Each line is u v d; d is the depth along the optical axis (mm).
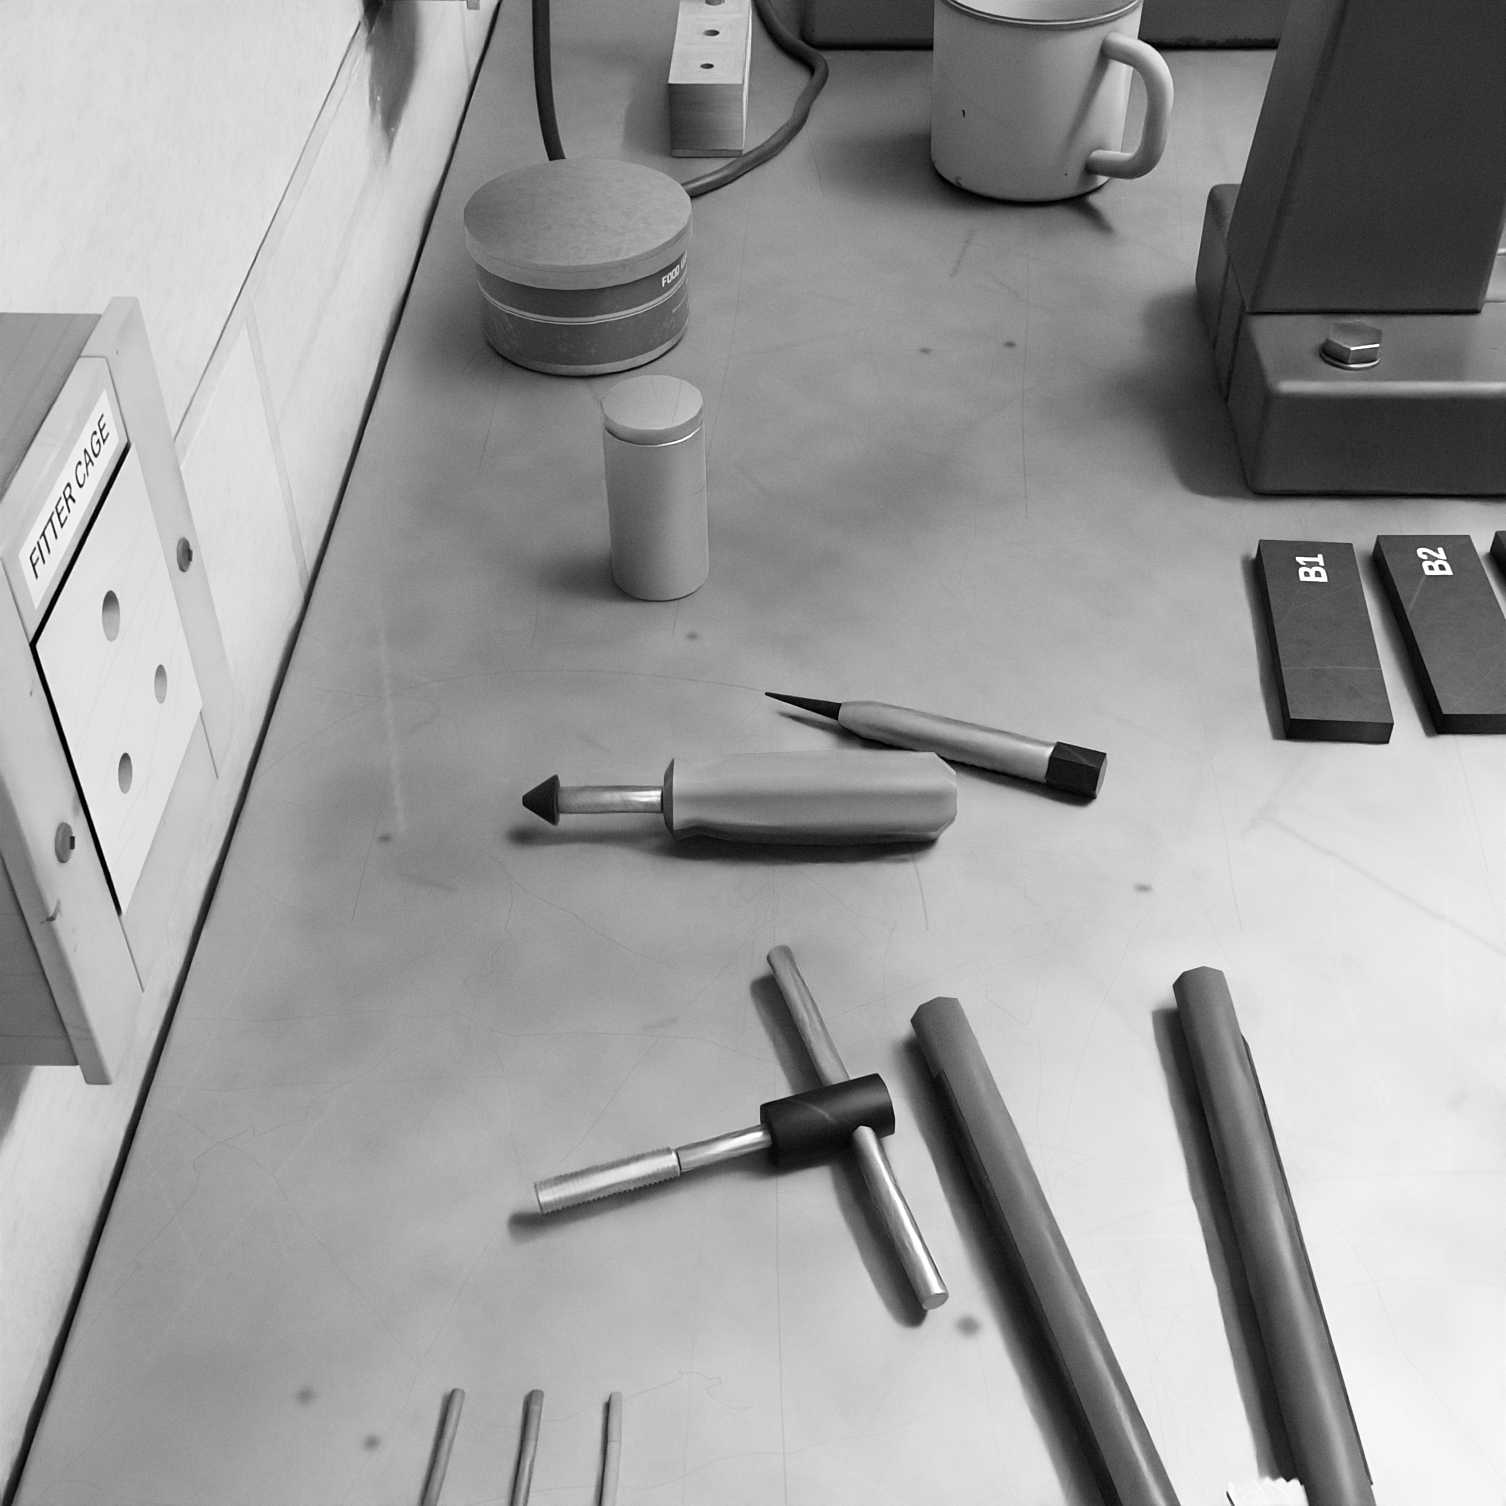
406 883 554
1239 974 526
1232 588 650
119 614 363
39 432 339
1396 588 636
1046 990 522
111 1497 421
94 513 366
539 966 530
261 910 547
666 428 605
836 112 921
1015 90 814
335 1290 457
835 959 531
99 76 475
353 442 734
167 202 525
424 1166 483
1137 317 780
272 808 577
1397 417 663
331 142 697
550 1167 482
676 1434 430
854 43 968
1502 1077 500
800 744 595
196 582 409
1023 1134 488
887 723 587
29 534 322
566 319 733
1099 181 853
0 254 419
